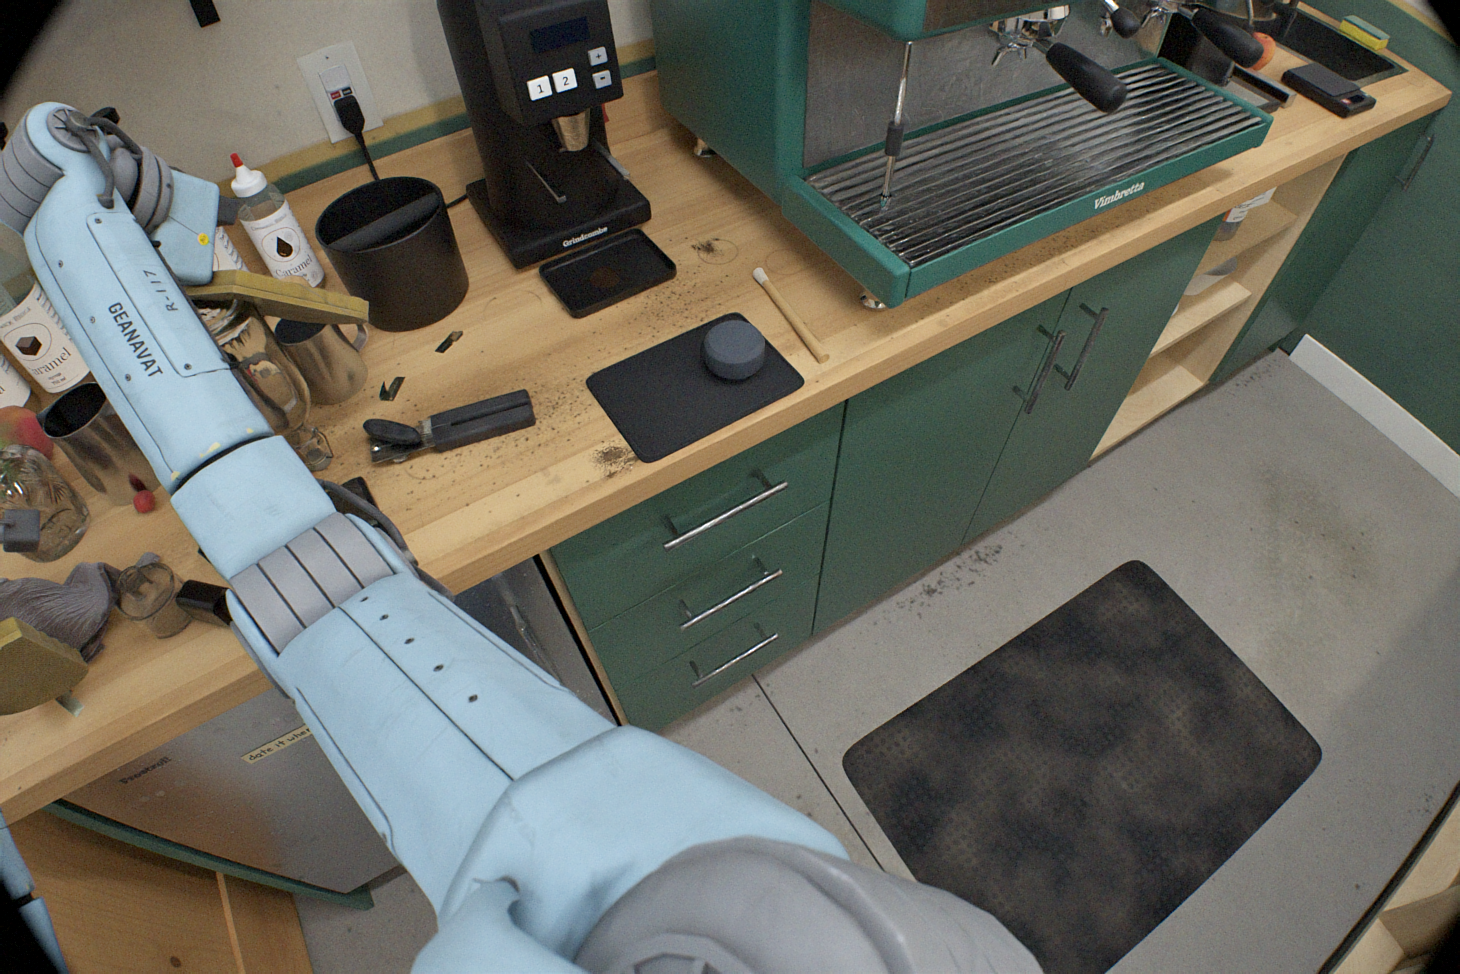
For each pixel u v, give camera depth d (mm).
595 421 778
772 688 1534
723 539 969
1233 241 1397
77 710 587
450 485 731
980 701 1498
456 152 984
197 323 440
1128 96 984
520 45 672
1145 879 1282
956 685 1525
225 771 761
